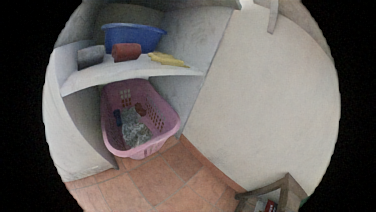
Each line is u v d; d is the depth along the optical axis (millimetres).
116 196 152
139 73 168
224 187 401
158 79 611
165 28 441
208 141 461
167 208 225
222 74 327
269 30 136
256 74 240
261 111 255
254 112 275
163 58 241
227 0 141
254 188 286
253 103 272
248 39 214
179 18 348
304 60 81
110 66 135
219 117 384
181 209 239
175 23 377
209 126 433
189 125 532
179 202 276
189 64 388
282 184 118
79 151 75
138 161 395
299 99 135
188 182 398
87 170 98
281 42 131
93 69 100
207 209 256
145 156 413
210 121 422
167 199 274
